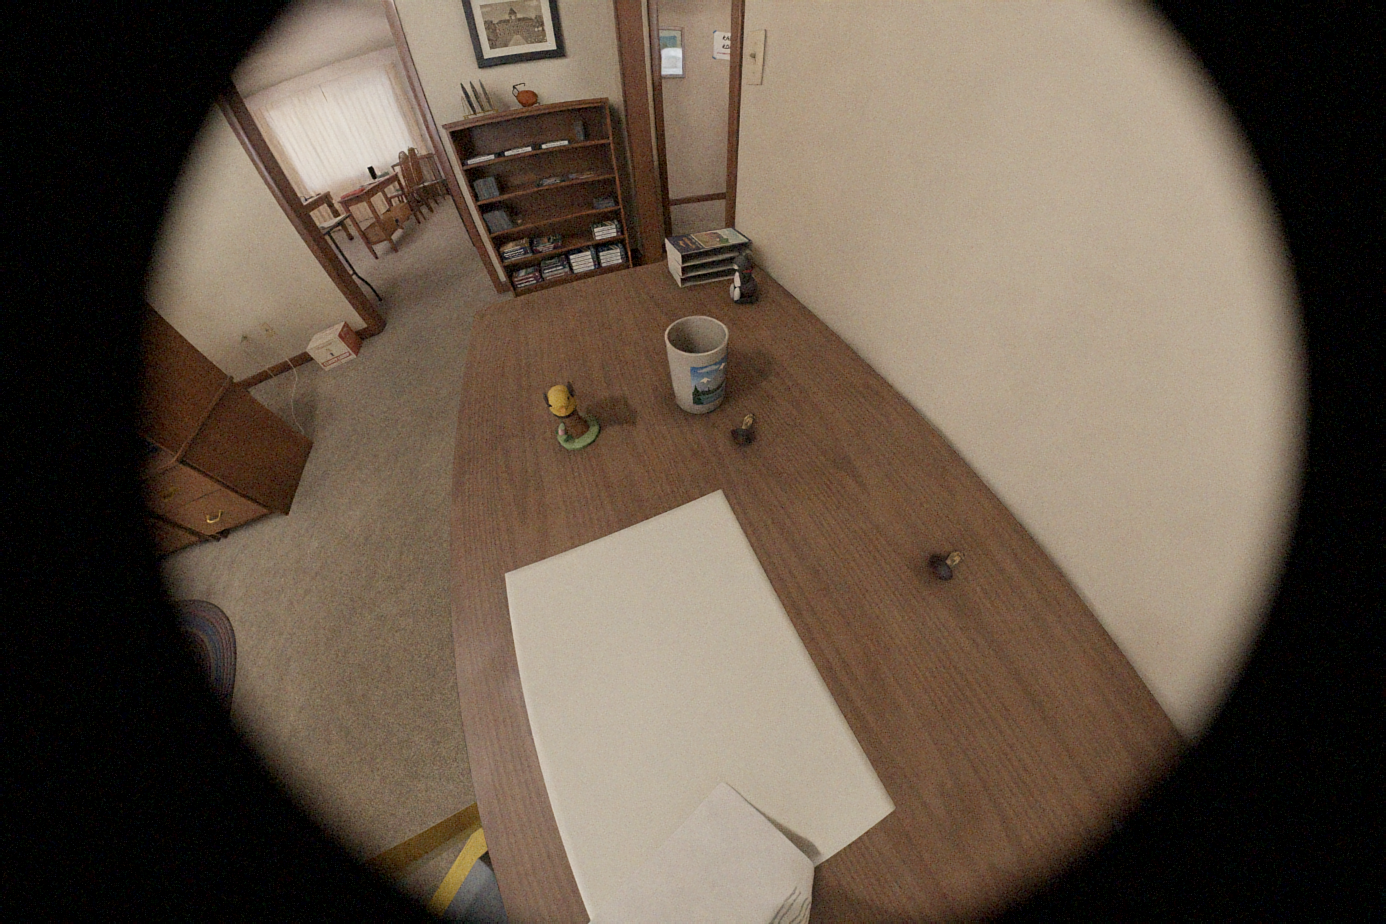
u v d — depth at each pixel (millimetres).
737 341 628
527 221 1771
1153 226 182
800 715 258
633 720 253
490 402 511
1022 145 258
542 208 1867
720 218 3119
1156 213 176
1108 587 286
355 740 545
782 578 351
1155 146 155
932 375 493
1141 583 247
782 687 276
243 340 1275
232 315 1178
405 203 3187
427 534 1012
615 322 663
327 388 1485
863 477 439
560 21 1191
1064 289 278
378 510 1046
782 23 458
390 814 446
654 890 152
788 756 234
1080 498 313
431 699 675
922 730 241
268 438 958
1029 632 291
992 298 362
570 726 243
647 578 347
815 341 636
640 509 402
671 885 156
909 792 204
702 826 193
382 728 589
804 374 572
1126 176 186
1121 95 160
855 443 477
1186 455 198
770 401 528
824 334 653
